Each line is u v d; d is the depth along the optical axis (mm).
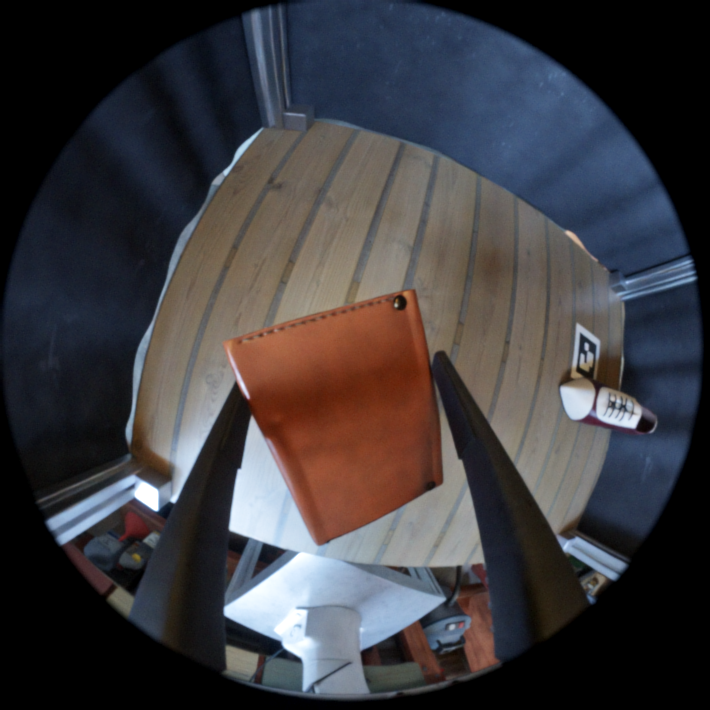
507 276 298
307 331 83
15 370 57
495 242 301
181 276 256
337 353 88
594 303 321
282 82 204
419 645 409
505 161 261
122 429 223
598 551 174
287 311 266
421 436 104
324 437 88
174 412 243
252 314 262
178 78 94
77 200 84
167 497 221
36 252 60
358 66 183
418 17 79
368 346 92
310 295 270
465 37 90
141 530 626
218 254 263
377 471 99
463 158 299
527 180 273
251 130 269
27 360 72
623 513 184
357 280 276
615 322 329
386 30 111
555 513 280
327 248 276
